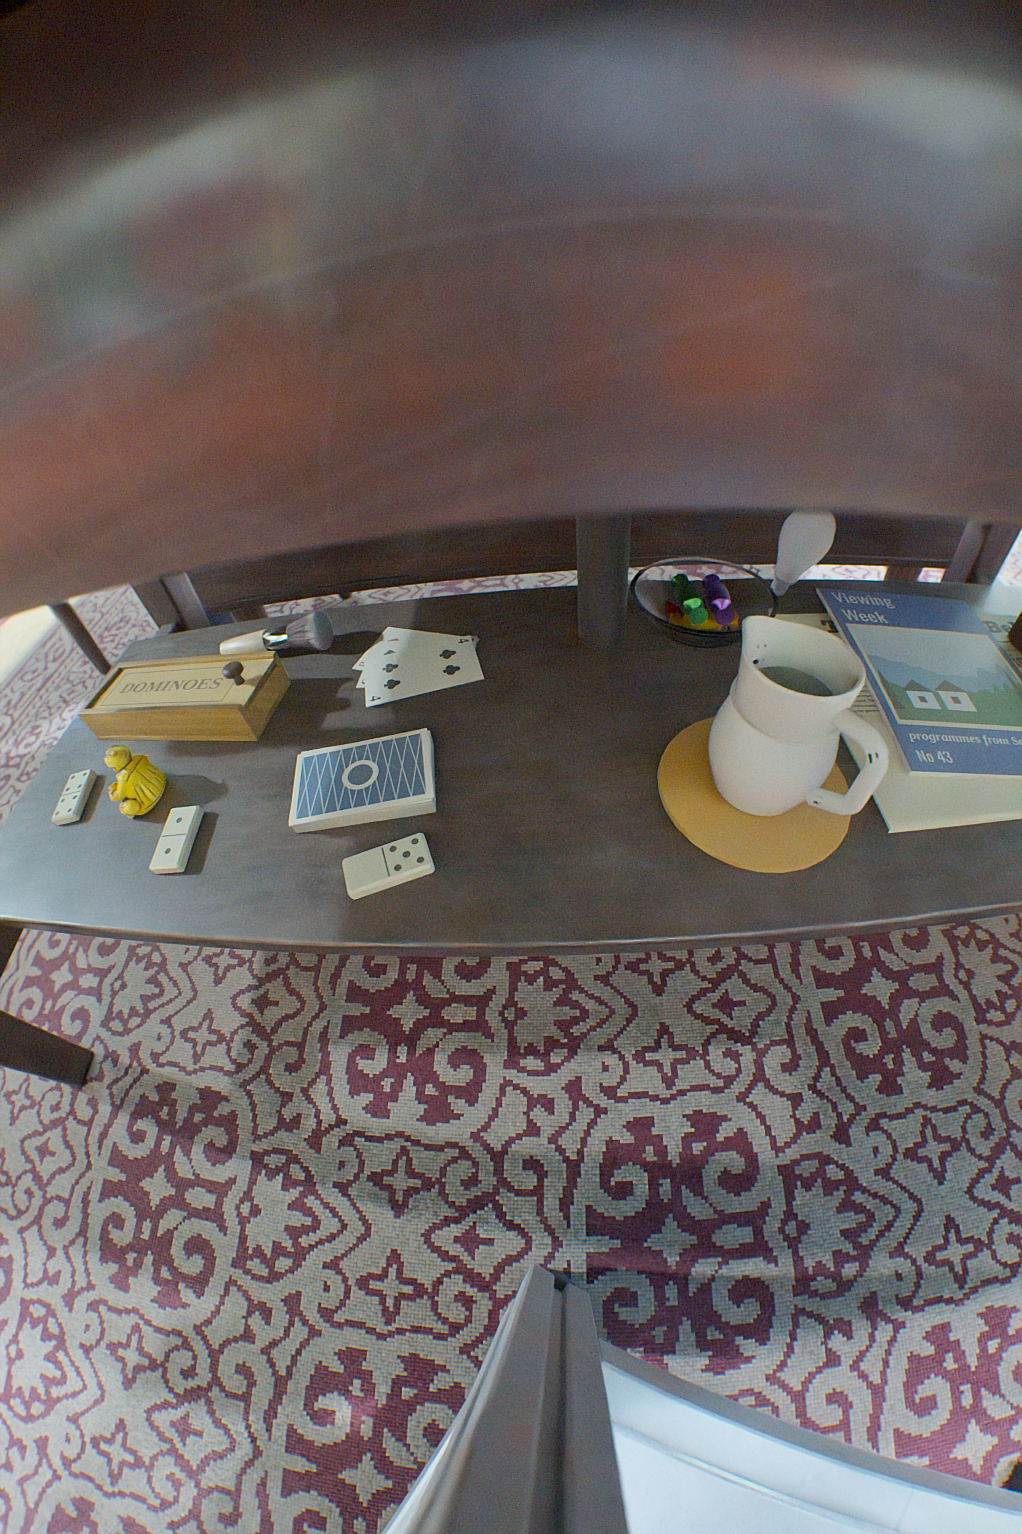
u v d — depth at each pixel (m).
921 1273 0.222
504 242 0.058
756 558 0.439
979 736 0.278
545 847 0.280
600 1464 0.078
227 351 0.068
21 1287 0.252
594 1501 0.063
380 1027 0.385
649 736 0.323
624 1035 0.361
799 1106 0.308
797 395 0.071
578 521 0.243
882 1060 0.316
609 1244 0.273
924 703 0.301
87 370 0.068
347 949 0.259
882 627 0.357
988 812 0.248
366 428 0.080
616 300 0.063
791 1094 0.315
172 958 0.439
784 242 0.054
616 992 0.383
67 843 0.323
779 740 0.220
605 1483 0.071
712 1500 0.104
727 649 0.370
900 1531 0.084
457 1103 0.343
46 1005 0.414
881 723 0.301
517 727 0.341
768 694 0.210
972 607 0.380
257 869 0.291
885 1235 0.243
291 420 0.078
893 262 0.052
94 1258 0.273
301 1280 0.270
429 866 0.272
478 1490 0.057
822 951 0.377
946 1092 0.290
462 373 0.073
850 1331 0.211
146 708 0.357
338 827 0.305
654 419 0.077
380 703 0.369
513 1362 0.118
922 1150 0.271
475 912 0.260
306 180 0.050
